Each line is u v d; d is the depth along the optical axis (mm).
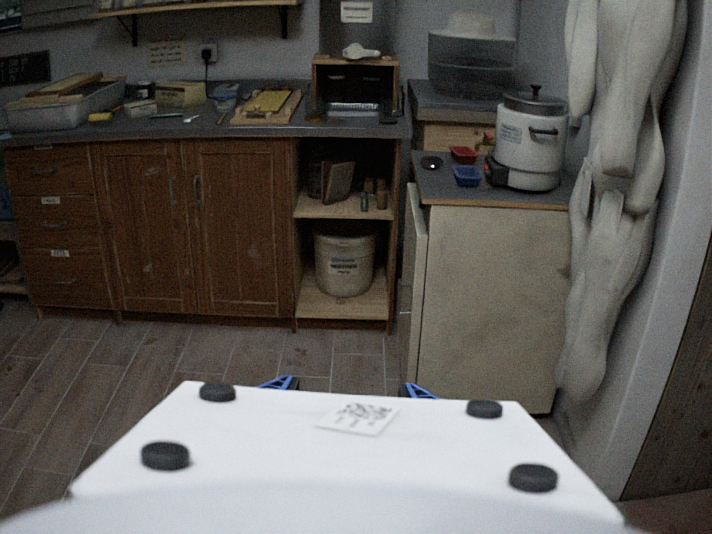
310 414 88
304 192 2421
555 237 1638
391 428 84
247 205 2171
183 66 2565
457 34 2052
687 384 1401
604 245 1276
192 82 2393
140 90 2495
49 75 2539
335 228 2490
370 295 2541
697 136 1106
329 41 2216
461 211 1604
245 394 95
